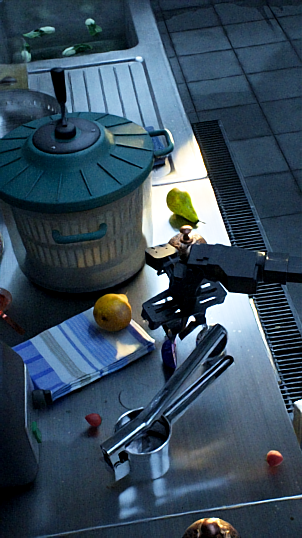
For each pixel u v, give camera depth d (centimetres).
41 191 153.7
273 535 125.2
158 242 181.8
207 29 467.3
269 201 337.8
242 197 342.4
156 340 158.5
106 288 170.1
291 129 378.8
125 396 148.3
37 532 128.9
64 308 167.7
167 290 141.5
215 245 132.3
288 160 359.6
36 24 301.8
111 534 127.5
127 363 153.6
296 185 344.8
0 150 166.0
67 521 129.9
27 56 280.4
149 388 149.3
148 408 131.6
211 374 138.8
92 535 127.6
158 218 188.6
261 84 413.6
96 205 153.2
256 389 147.1
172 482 133.6
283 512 128.0
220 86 415.7
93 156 157.3
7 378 129.3
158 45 257.4
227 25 469.0
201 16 481.2
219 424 141.8
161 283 171.2
